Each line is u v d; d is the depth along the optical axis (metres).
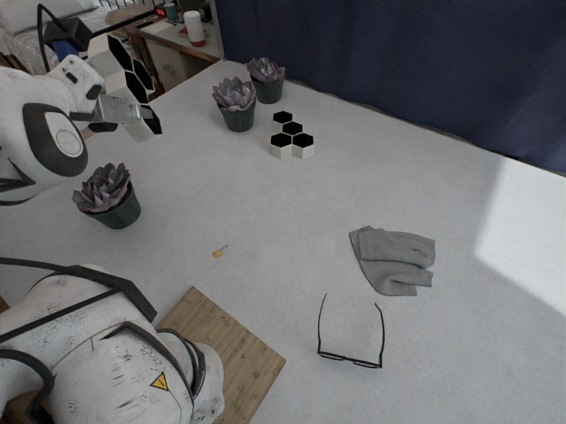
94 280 0.323
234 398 0.556
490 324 0.643
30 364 0.212
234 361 0.596
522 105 0.851
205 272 0.737
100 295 0.297
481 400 0.557
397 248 0.726
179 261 0.758
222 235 0.805
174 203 0.881
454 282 0.705
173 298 0.696
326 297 0.689
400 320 0.652
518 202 0.853
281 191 0.901
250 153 1.015
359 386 0.576
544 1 0.696
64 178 0.419
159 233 0.814
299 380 0.584
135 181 0.943
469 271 0.722
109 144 1.063
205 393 0.490
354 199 0.875
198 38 1.755
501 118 0.907
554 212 0.828
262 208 0.861
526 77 0.804
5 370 0.209
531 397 0.558
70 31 0.475
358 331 0.640
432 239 0.782
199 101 1.228
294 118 1.137
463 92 0.940
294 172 0.952
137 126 0.654
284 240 0.790
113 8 3.006
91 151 1.041
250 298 0.692
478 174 0.927
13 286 0.725
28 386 0.265
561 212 0.827
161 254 0.772
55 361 0.261
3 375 0.206
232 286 0.712
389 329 0.641
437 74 0.939
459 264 0.734
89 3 2.730
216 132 1.093
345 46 1.055
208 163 0.988
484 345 0.617
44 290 0.292
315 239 0.790
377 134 1.064
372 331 0.639
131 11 2.297
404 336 0.631
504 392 0.564
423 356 0.606
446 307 0.668
